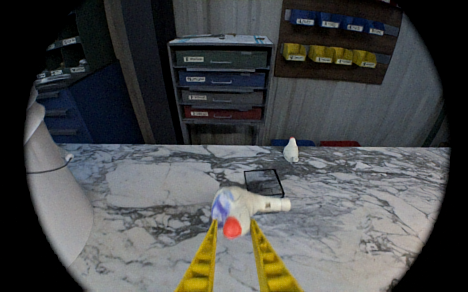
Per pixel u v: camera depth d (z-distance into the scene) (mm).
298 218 429
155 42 859
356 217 428
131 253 351
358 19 977
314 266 342
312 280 321
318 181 522
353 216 431
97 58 1020
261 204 219
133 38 843
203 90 976
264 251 149
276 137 1640
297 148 589
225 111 1098
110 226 394
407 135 1603
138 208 437
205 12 1076
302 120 1525
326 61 1073
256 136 1629
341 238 387
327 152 628
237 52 896
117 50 1194
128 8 758
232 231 153
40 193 246
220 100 1031
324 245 376
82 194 387
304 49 1070
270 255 135
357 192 490
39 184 245
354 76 1264
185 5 1035
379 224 410
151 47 873
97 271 312
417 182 515
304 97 1402
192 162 574
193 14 1064
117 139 1256
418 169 562
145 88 1006
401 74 1252
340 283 313
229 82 967
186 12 1059
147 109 1088
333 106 1441
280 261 127
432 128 1486
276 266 123
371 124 1542
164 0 1000
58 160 312
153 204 449
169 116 1117
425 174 542
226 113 1107
